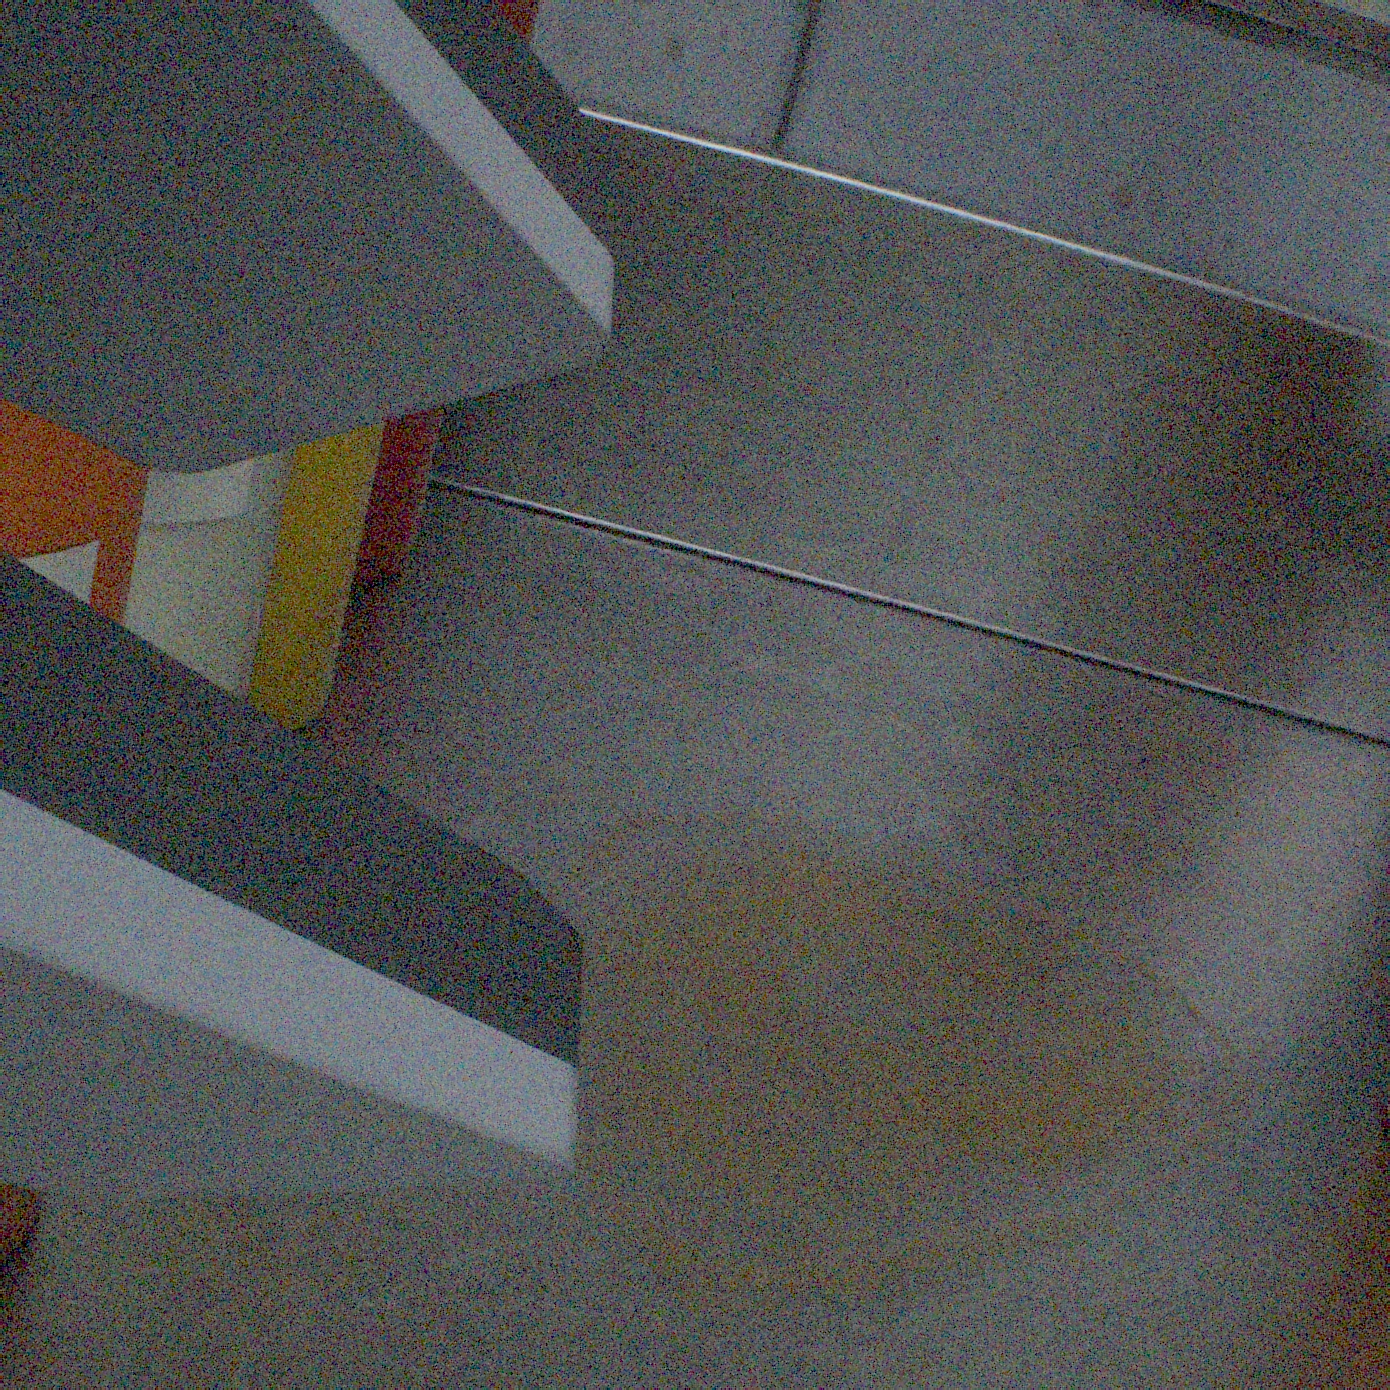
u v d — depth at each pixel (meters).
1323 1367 0.324
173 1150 0.065
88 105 0.062
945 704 0.521
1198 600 0.564
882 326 0.542
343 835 0.056
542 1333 0.289
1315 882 0.485
